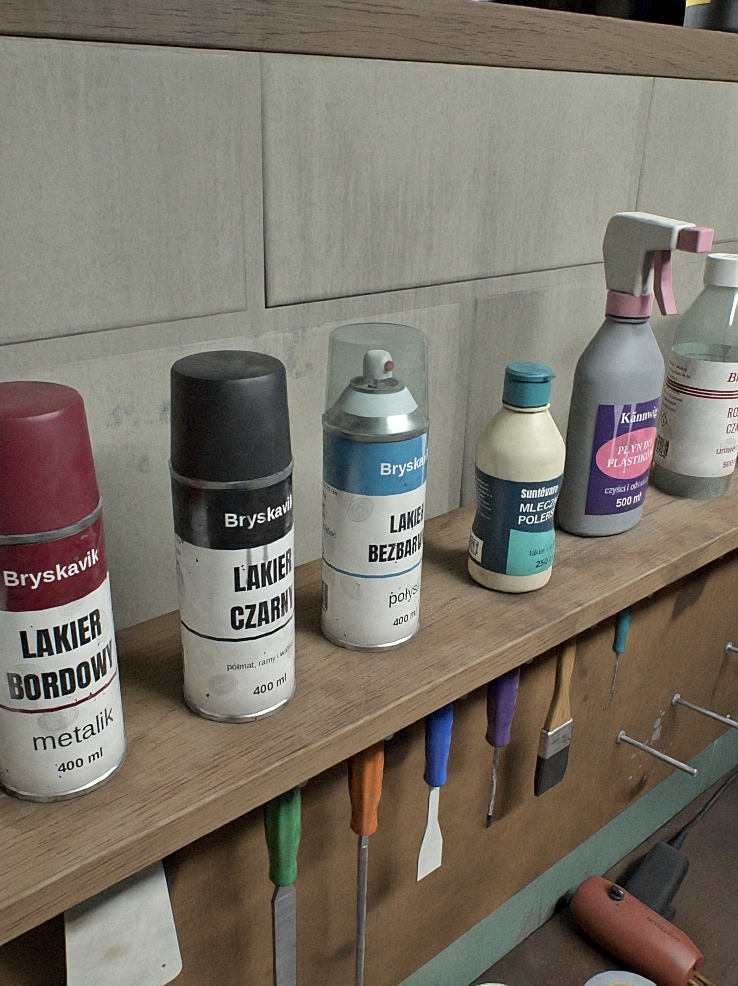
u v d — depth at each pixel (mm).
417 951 942
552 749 890
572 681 976
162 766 467
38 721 423
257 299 580
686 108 812
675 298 901
